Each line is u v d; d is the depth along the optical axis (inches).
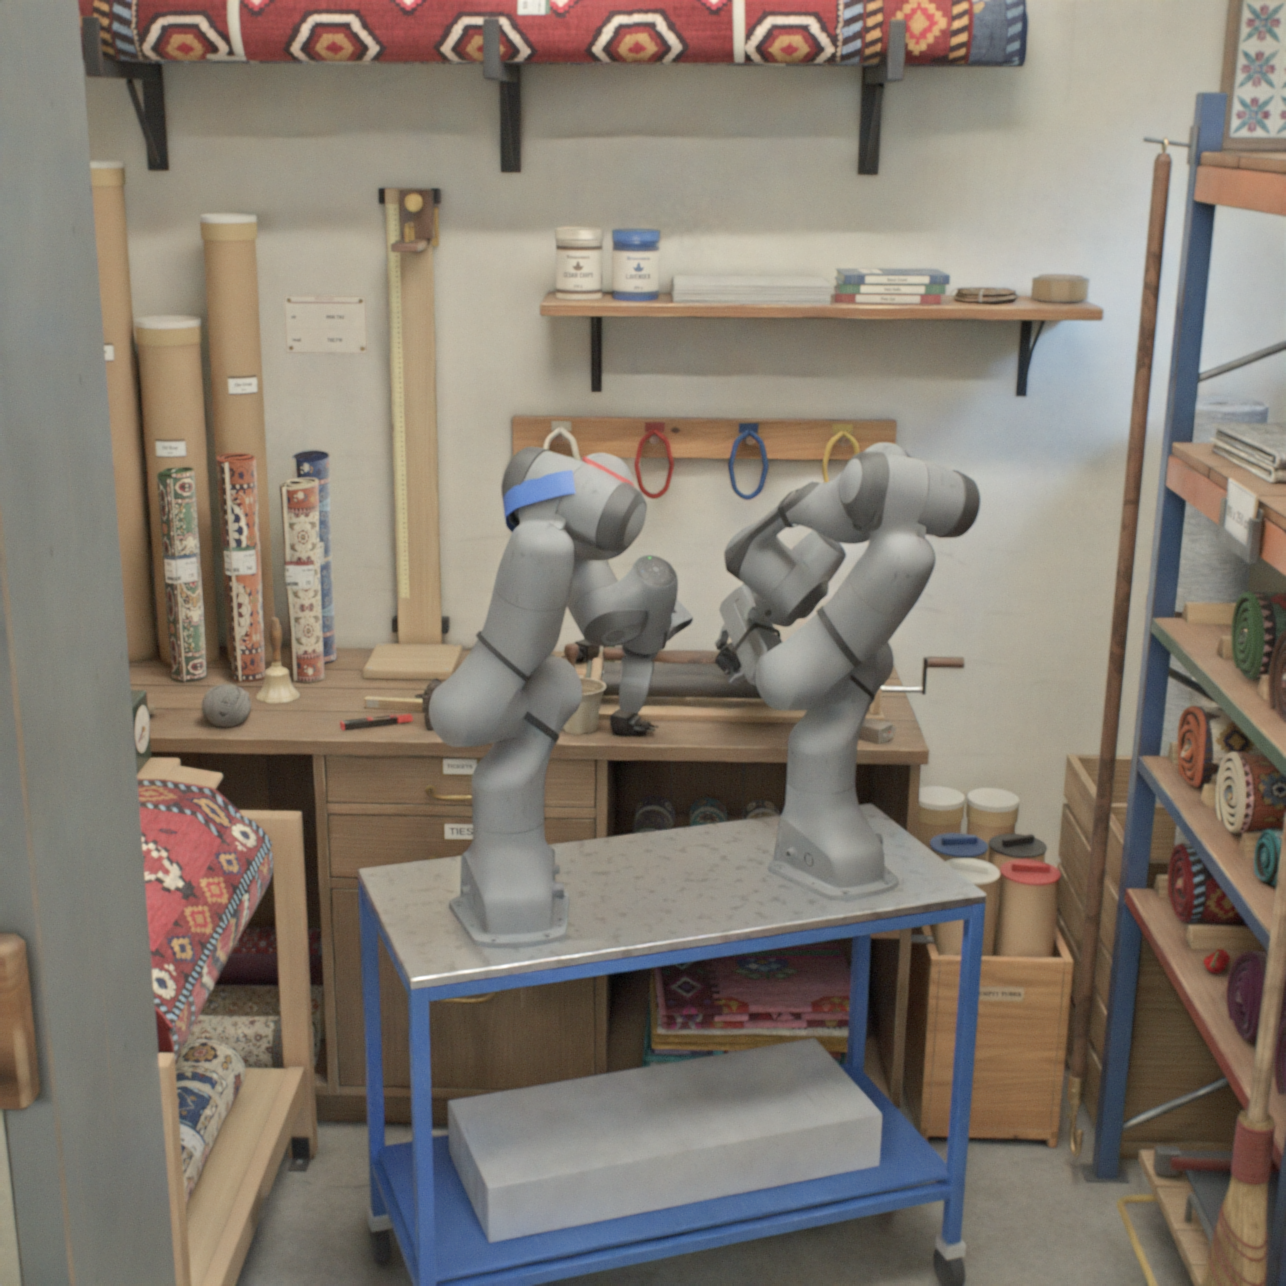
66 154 30.53
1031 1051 131.83
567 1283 118.41
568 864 113.76
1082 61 132.81
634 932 104.39
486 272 138.86
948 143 134.85
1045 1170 131.35
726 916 106.53
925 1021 132.25
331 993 132.46
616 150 135.85
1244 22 131.31
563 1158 110.25
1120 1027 126.51
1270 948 87.39
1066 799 146.68
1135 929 124.27
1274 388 139.34
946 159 135.19
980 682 147.18
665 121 135.11
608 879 111.57
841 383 140.41
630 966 102.97
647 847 116.45
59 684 30.58
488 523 144.71
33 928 29.78
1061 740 148.40
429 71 134.65
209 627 142.93
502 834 104.52
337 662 143.77
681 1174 111.56
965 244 136.97
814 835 110.49
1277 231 135.88
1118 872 129.74
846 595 105.08
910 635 146.21
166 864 108.56
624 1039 141.76
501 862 104.24
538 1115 114.96
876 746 125.34
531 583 97.90
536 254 138.33
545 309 130.96
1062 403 140.26
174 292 140.16
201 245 139.03
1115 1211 126.49
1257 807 105.21
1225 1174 119.70
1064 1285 118.47
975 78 133.43
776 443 140.71
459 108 135.36
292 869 125.41
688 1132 113.13
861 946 126.03
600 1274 119.34
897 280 130.98
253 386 137.21
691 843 117.12
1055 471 141.85
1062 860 147.76
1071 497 142.41
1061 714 147.74
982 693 147.45
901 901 108.68
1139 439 114.56
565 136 135.68
